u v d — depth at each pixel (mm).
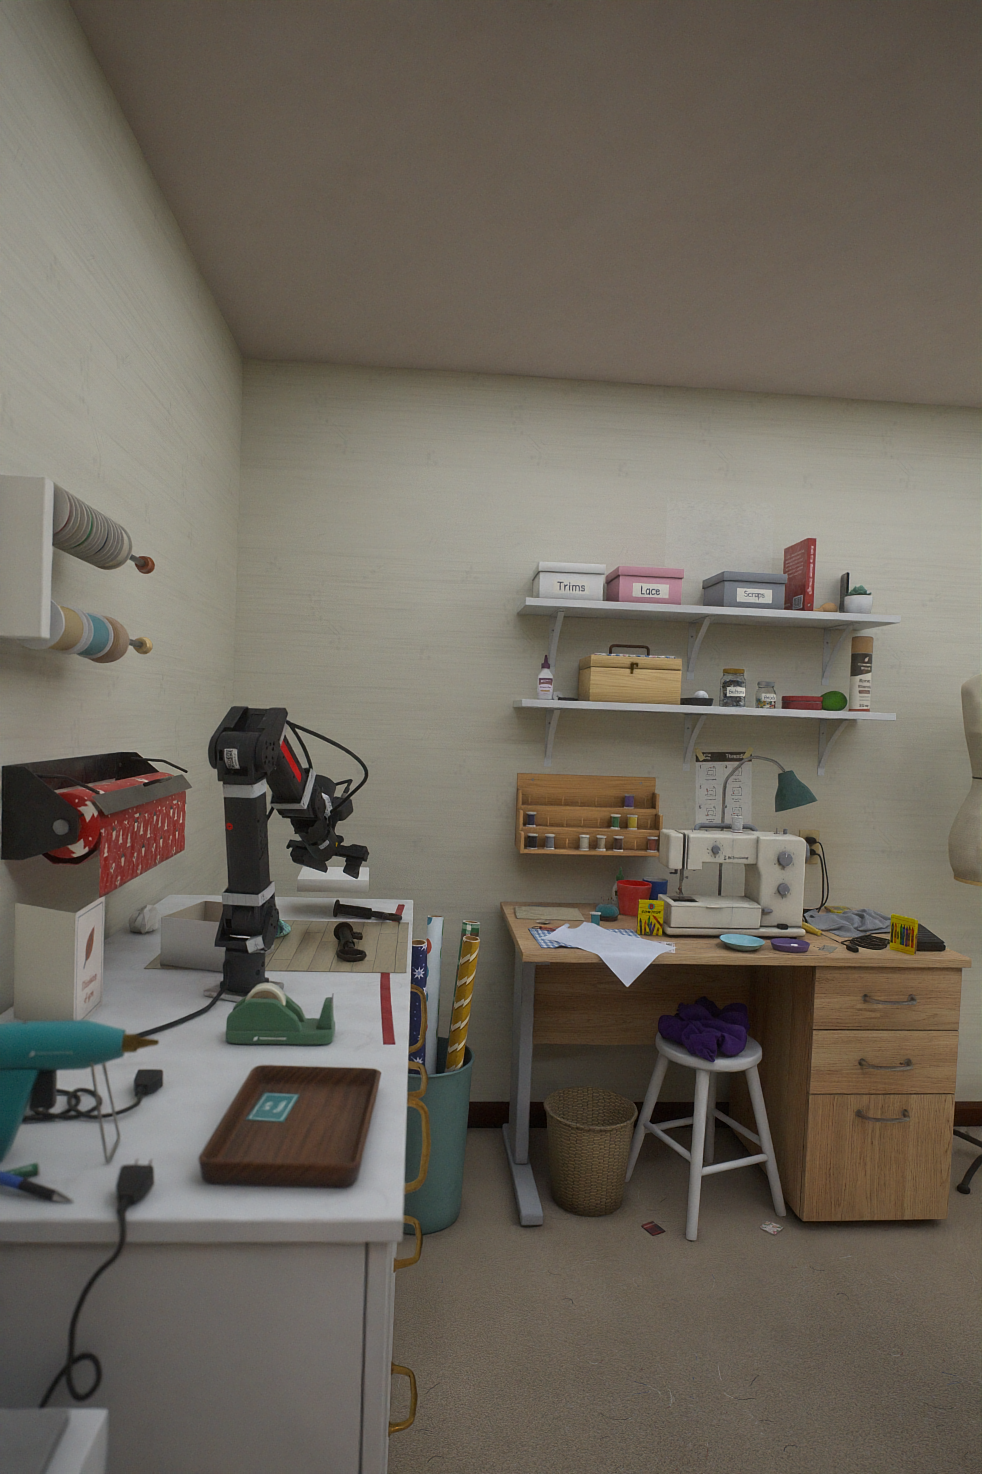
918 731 2859
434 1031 2376
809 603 2600
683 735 2801
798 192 1735
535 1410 1638
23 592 1102
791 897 2397
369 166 1705
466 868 2763
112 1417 733
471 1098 2789
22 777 1210
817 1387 1719
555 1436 1579
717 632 2798
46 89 1258
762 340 2410
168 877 2049
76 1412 637
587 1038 2626
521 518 2740
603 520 2760
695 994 2646
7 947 1240
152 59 1437
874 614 2599
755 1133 2579
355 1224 733
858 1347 1836
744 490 2790
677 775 2804
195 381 2129
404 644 2726
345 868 1620
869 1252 2178
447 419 2713
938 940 2314
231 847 1286
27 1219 714
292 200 1828
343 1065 1055
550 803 2766
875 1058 2254
